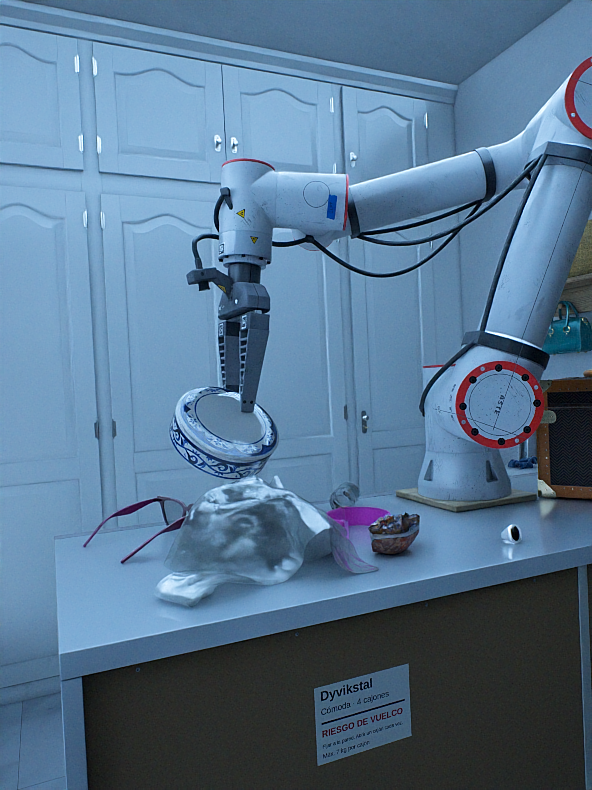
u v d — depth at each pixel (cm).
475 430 78.1
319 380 278.9
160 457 249.4
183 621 51.5
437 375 87.0
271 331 269.3
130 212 244.5
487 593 63.6
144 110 246.8
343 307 286.3
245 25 249.1
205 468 77.5
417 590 59.2
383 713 58.6
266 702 53.8
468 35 264.1
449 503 89.7
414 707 60.0
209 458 76.4
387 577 60.5
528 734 65.8
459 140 310.0
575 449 92.5
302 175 84.8
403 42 267.2
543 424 94.8
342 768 56.8
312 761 55.6
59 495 233.8
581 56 240.0
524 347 78.0
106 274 240.7
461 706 62.3
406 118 298.2
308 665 55.4
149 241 247.6
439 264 308.7
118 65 242.5
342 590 57.3
